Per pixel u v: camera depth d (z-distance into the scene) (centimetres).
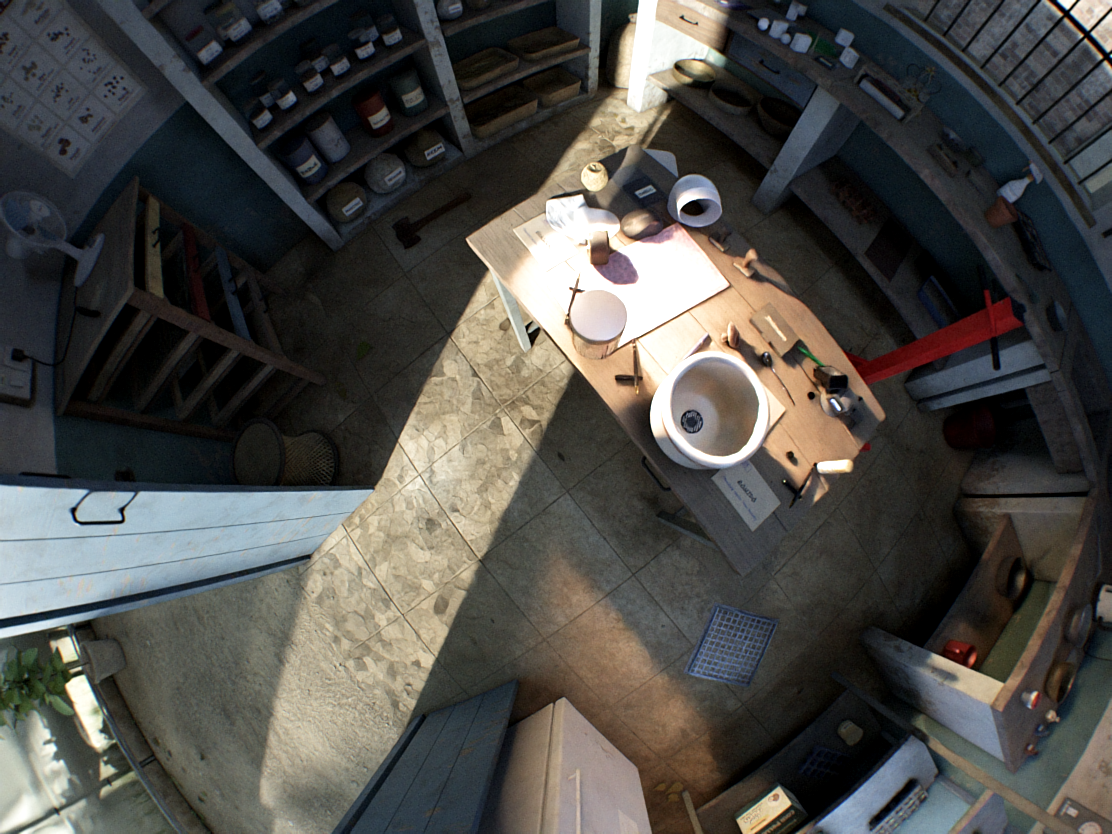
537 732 110.1
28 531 20.6
